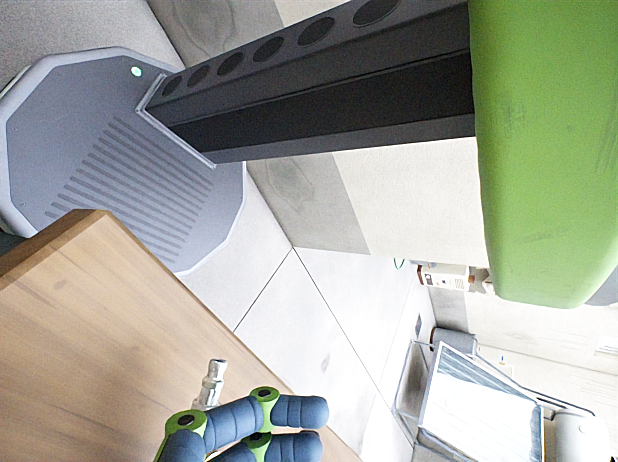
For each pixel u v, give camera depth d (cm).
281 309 162.6
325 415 13.8
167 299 19.4
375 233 130.5
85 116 63.8
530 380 415.2
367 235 133.7
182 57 109.1
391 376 315.6
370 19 41.1
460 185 96.4
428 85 44.0
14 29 73.7
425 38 37.9
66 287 15.0
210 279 124.0
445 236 114.2
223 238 95.0
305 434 13.9
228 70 57.3
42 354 14.3
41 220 58.5
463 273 353.4
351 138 60.2
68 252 15.0
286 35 52.1
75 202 62.8
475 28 13.4
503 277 28.4
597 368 394.5
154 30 101.6
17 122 55.2
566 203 17.3
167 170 78.9
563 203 17.4
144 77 73.4
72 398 15.4
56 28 80.3
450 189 99.0
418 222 115.2
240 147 75.2
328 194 126.1
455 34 36.5
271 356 157.3
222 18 91.9
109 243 16.5
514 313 389.7
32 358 14.0
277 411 13.9
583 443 318.5
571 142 14.6
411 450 391.3
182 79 67.9
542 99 13.8
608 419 359.6
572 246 20.2
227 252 130.8
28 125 56.4
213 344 22.5
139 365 18.1
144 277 18.2
